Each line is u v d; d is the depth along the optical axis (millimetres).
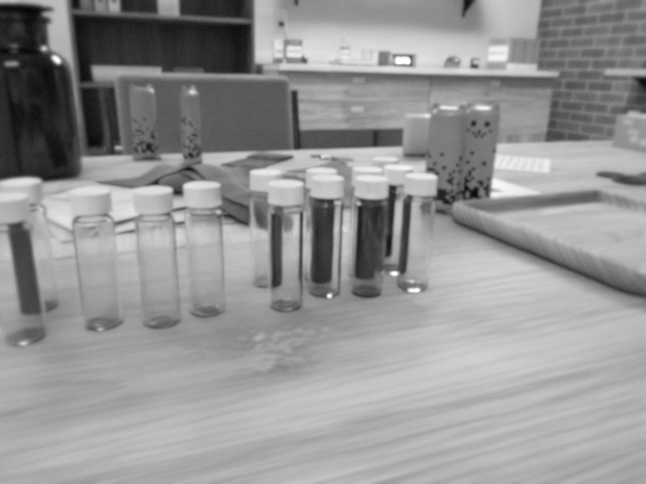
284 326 296
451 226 497
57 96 622
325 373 251
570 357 271
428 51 3605
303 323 298
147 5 2902
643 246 426
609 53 3335
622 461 198
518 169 796
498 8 3705
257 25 3152
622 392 242
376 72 2842
